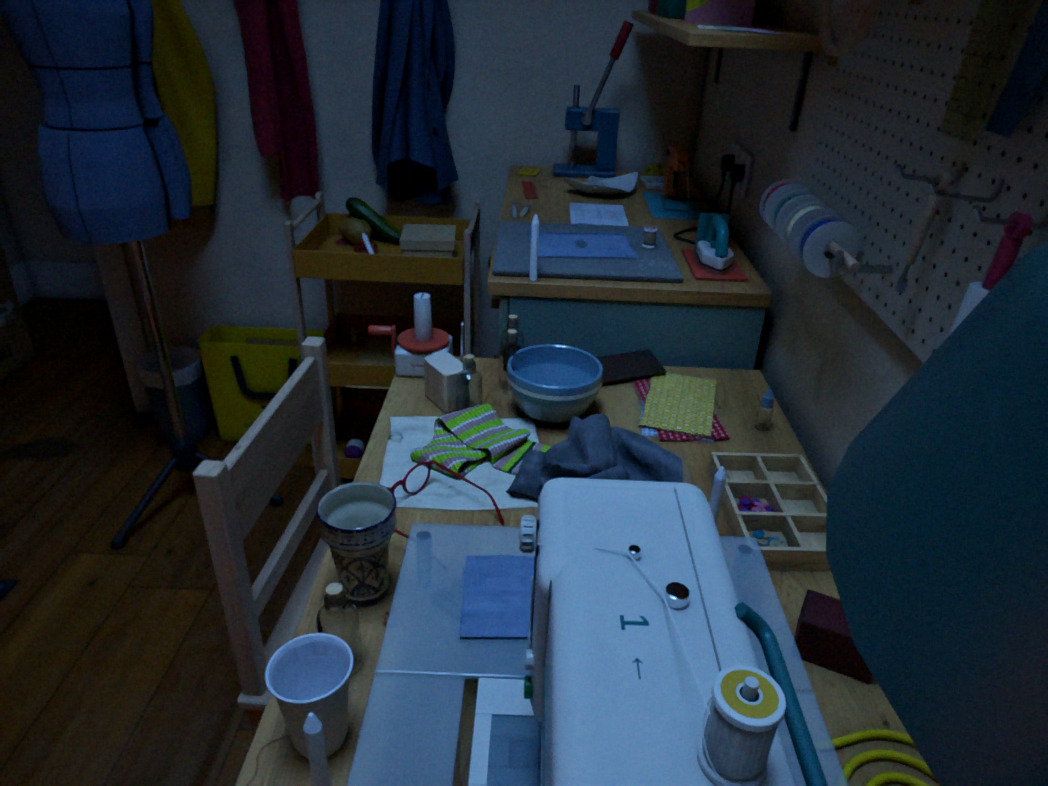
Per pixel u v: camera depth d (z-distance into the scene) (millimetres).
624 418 1154
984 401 88
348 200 1973
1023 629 73
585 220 1607
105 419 2461
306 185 2121
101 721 1492
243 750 1450
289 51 1873
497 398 1191
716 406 1200
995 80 680
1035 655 71
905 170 838
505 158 2081
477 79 1980
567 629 391
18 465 2221
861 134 957
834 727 686
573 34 1923
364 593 778
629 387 1243
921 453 95
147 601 1774
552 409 1079
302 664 643
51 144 1486
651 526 465
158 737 1467
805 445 1147
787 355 1245
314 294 2293
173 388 1929
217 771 1410
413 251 1832
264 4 1799
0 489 2119
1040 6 623
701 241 1398
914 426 101
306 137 2010
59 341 2941
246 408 2314
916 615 85
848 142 996
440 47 1868
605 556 439
